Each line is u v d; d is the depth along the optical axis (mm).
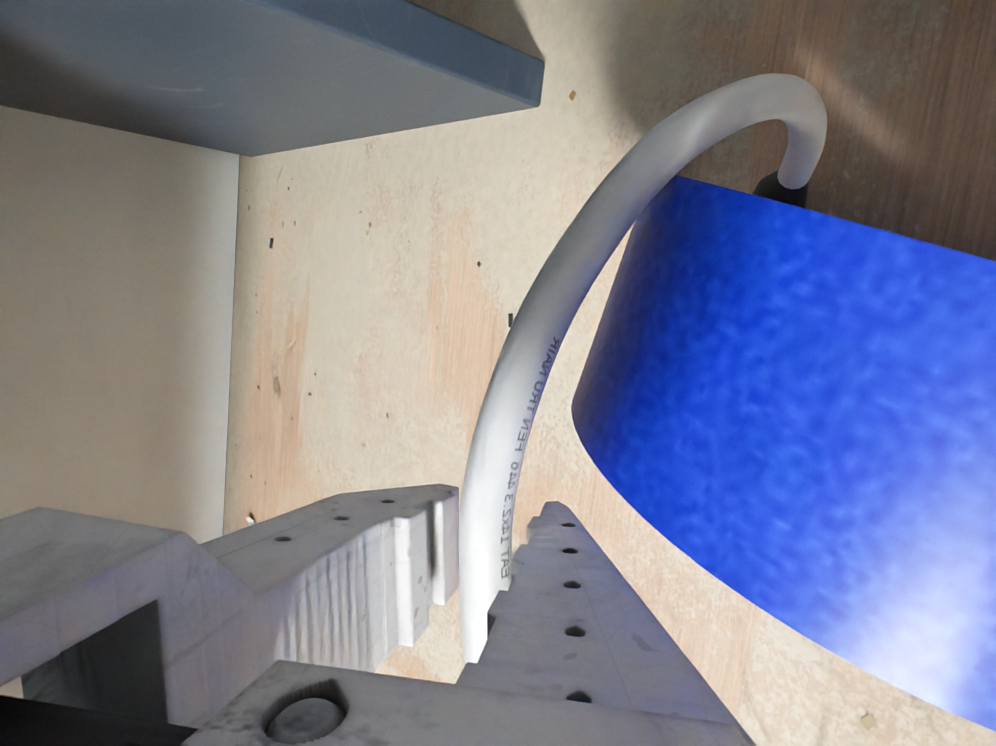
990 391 64
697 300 88
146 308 526
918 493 69
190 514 582
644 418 95
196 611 50
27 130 454
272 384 503
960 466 67
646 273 101
